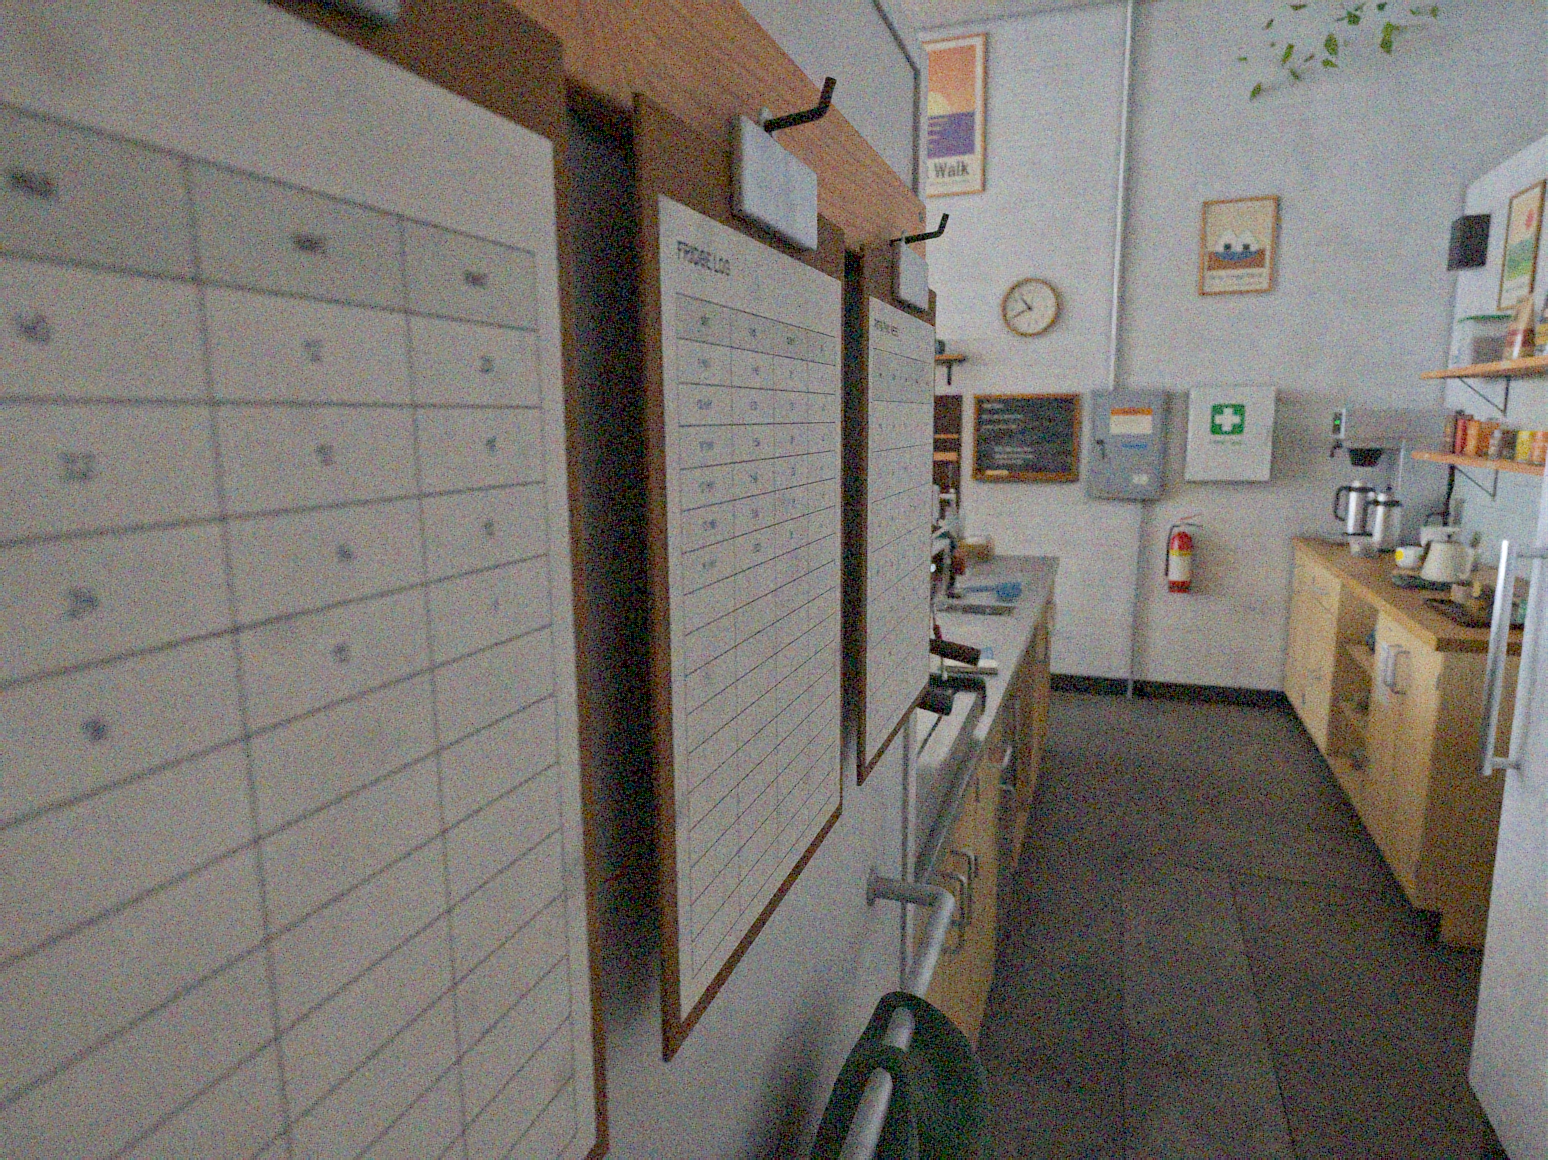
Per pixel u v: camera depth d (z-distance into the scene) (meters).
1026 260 5.128
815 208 0.425
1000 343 5.240
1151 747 4.492
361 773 0.188
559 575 0.253
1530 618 1.610
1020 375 5.231
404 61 0.191
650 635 0.311
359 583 0.185
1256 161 4.703
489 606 0.225
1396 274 4.585
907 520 0.677
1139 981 2.635
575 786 0.265
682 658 0.328
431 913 0.210
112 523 0.139
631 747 0.362
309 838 0.177
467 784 0.220
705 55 0.352
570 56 0.268
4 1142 0.129
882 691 0.627
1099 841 3.504
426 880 0.208
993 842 2.336
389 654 0.194
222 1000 0.161
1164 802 3.852
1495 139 4.377
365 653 0.188
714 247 0.338
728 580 0.365
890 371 0.605
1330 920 2.944
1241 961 2.727
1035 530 5.336
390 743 0.196
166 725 0.149
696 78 0.345
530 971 0.248
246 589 0.161
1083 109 4.921
